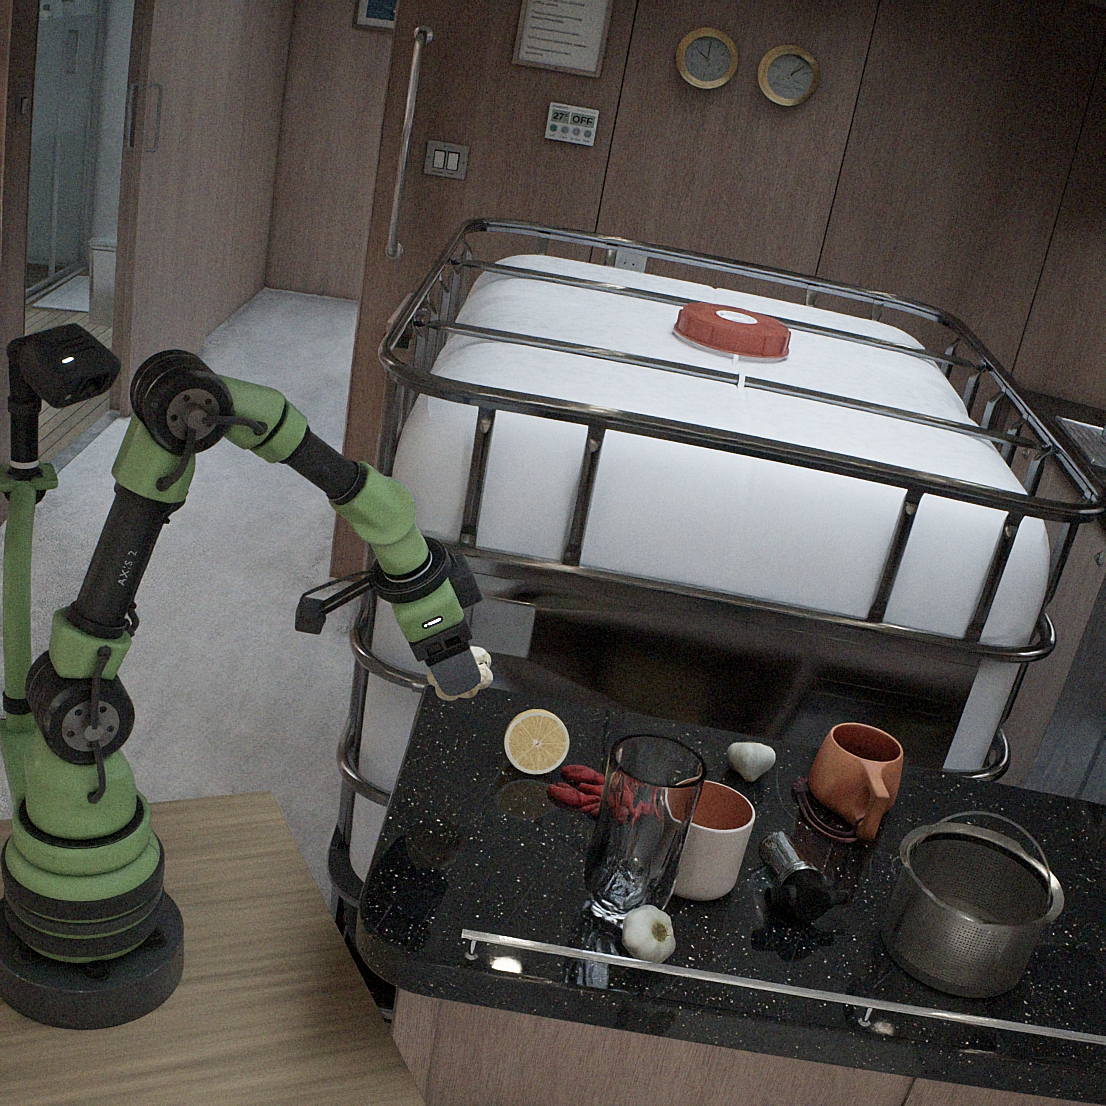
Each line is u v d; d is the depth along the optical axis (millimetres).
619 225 3327
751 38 3043
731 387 2066
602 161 3241
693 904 1226
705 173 3237
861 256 3318
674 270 3380
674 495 1853
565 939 1157
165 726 3167
